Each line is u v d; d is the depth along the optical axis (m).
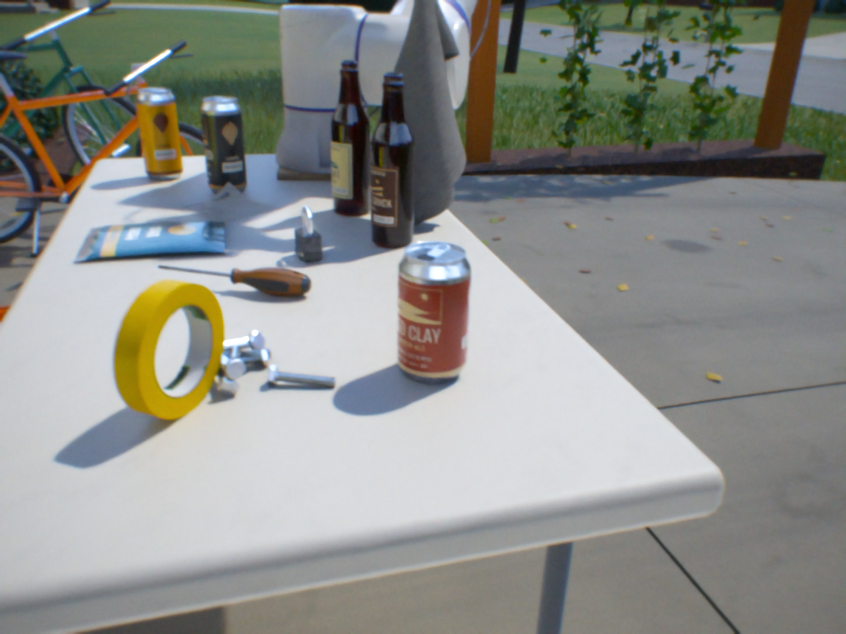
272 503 0.513
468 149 4.946
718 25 5.202
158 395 0.572
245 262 0.949
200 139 2.997
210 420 0.607
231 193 1.229
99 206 1.162
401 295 0.645
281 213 1.153
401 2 1.335
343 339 0.751
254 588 0.476
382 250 1.005
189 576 0.461
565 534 0.535
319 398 0.643
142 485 0.527
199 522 0.493
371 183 0.992
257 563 0.471
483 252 1.008
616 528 0.549
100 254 0.935
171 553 0.466
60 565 0.454
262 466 0.551
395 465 0.557
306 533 0.486
